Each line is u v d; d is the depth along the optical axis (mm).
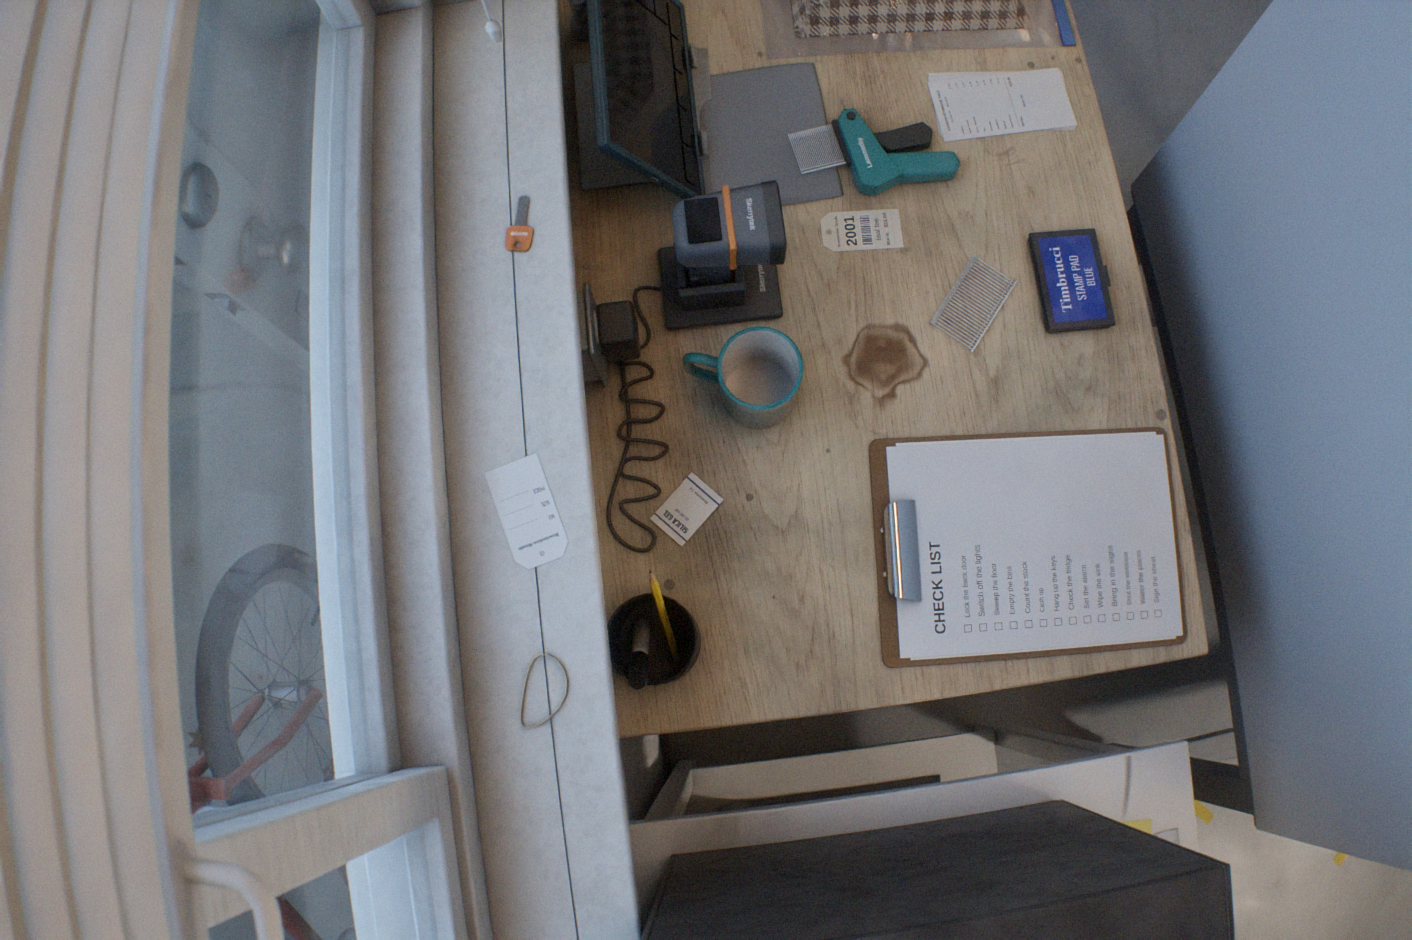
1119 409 1068
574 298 855
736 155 1105
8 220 214
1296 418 1004
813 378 1069
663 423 1059
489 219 866
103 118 264
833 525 1042
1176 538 1040
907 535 1027
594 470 1049
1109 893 636
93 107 263
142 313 286
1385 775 881
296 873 452
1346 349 892
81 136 260
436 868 693
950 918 642
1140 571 1032
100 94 265
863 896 741
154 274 291
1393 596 857
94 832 227
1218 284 1132
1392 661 865
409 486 780
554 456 829
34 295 229
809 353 1074
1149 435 1058
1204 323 1184
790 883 819
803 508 1045
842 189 1108
